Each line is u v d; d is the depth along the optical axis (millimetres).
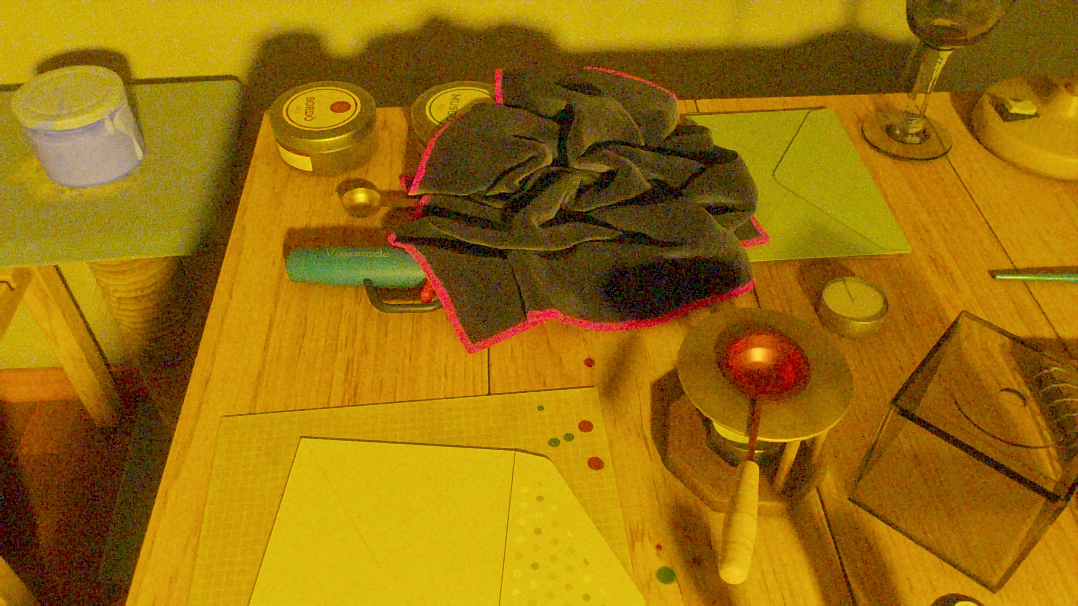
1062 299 553
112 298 997
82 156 844
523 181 597
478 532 437
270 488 456
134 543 1237
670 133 633
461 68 1061
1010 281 564
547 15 1019
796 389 415
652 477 462
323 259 544
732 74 1086
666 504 451
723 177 573
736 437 453
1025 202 618
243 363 515
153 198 860
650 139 625
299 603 412
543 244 546
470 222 584
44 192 866
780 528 442
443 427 482
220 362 515
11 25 998
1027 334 533
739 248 552
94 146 843
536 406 492
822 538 438
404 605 411
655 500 453
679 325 537
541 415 488
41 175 884
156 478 1309
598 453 471
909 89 1095
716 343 438
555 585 418
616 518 444
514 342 527
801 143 656
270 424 484
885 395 500
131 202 856
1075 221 604
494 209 579
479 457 467
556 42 1043
